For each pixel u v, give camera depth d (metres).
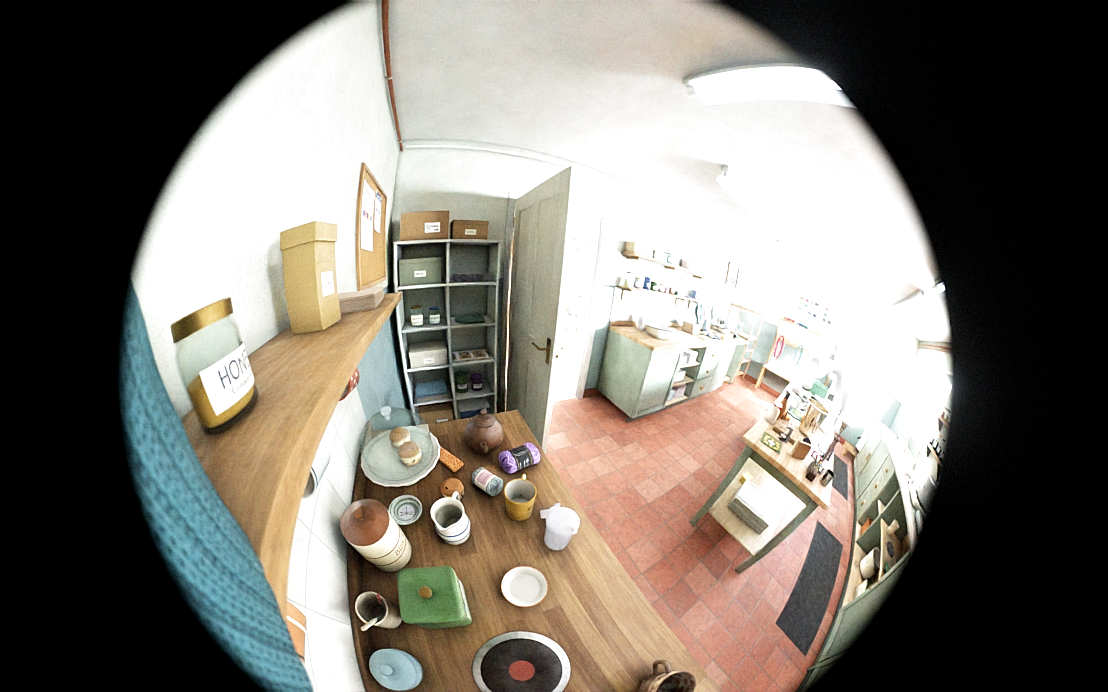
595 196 1.800
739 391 3.361
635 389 2.274
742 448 2.023
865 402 1.268
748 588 0.706
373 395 0.913
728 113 0.383
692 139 0.755
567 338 4.963
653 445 2.131
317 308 0.253
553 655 0.236
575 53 0.327
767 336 3.332
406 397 1.920
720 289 3.206
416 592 0.259
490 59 0.373
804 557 0.663
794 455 0.753
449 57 0.318
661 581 0.956
